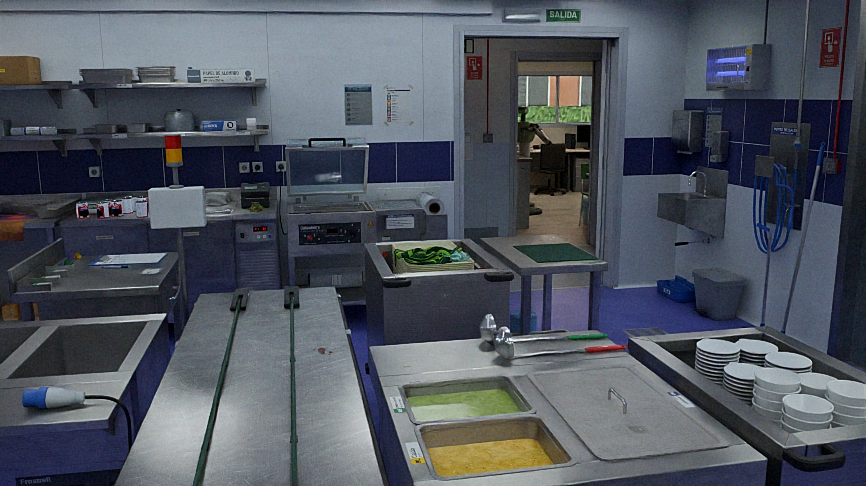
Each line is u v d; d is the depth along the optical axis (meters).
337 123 5.650
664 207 5.896
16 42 5.099
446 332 3.281
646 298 6.045
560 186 13.339
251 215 4.948
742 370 2.047
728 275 5.415
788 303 4.719
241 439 1.669
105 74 4.999
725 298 5.363
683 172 6.248
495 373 2.061
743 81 5.097
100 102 5.286
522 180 9.175
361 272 5.544
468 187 7.711
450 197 5.939
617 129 6.096
